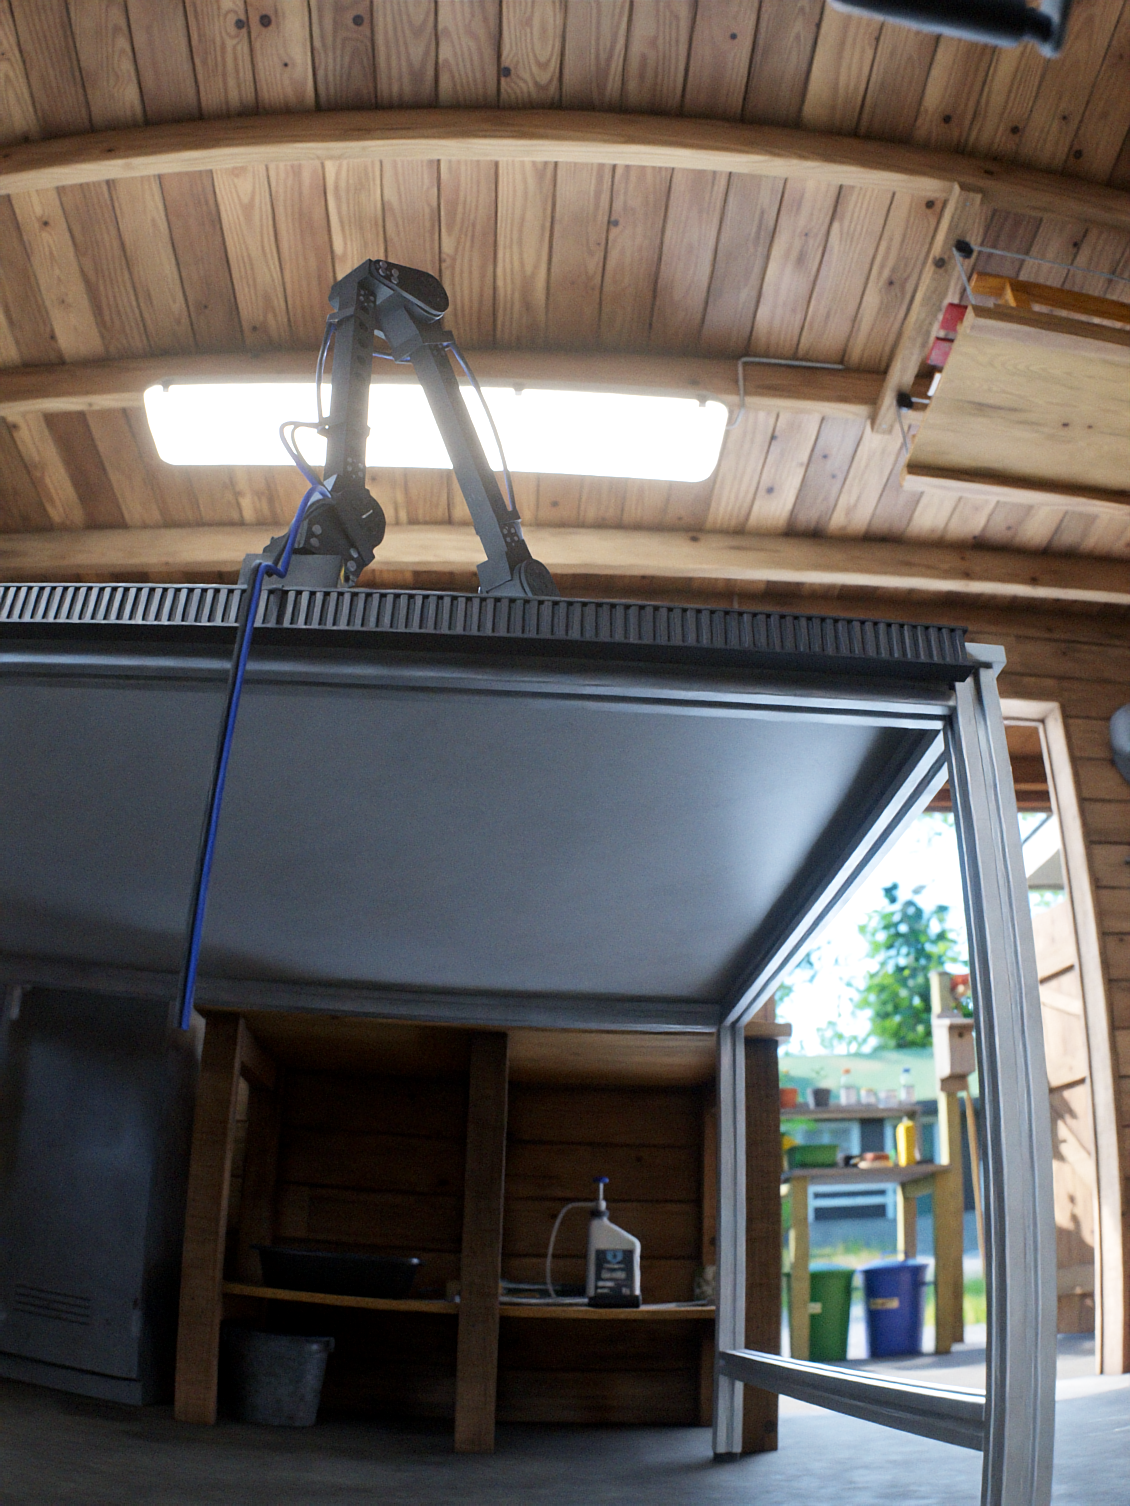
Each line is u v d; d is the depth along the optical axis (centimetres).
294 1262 207.5
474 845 144.9
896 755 117.7
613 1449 191.6
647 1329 241.6
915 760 111.6
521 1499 138.9
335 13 167.0
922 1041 3715.8
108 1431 153.9
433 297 132.1
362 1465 158.9
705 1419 226.5
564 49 176.7
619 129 186.4
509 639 96.7
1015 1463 70.0
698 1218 254.4
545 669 99.8
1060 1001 464.0
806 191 205.3
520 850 146.0
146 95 178.8
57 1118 213.8
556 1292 234.5
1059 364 193.9
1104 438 210.7
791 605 335.1
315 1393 202.4
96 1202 206.5
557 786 128.6
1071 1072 445.8
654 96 186.0
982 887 92.4
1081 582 310.0
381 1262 208.4
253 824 141.4
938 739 106.2
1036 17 39.9
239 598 97.0
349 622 96.7
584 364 246.3
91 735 120.6
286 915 173.4
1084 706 325.1
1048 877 525.9
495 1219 203.2
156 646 100.3
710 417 230.8
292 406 228.0
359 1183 254.5
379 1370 234.0
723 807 132.5
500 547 134.7
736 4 166.2
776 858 146.3
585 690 100.2
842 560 307.2
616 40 174.6
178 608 96.3
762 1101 215.9
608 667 101.5
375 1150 258.5
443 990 209.2
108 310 229.1
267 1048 246.8
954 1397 83.0
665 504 298.8
